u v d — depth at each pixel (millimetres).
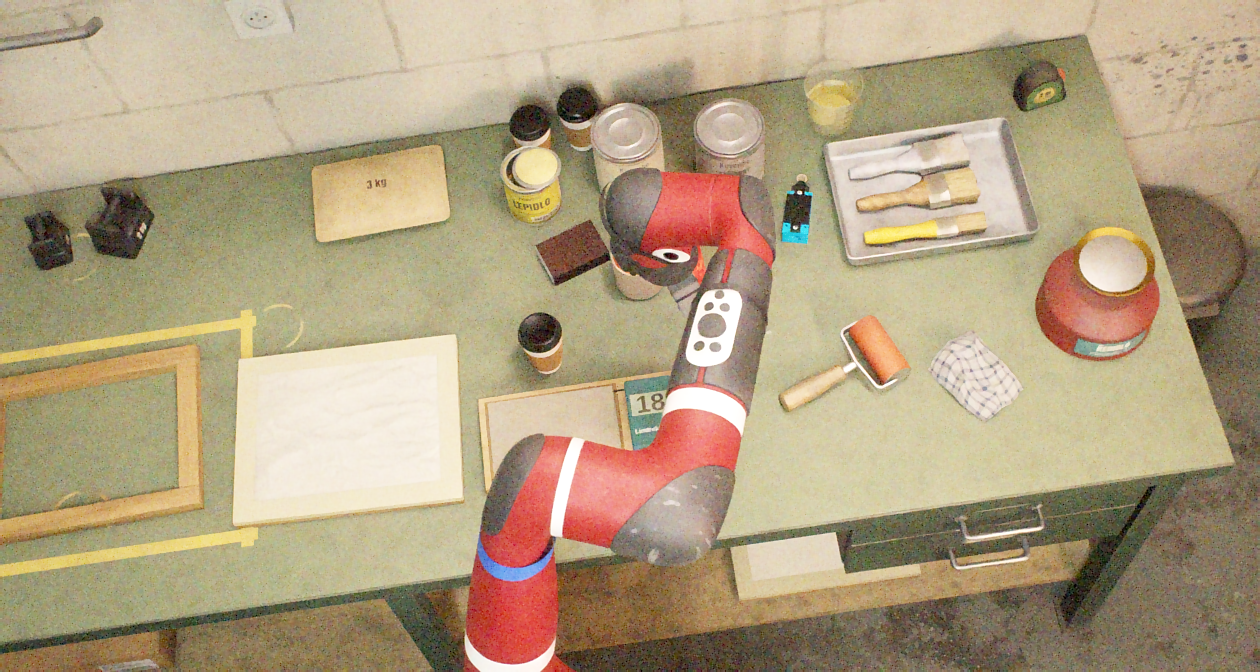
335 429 2203
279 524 2167
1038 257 2267
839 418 2171
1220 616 2830
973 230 2278
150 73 2268
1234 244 2775
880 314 2244
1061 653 2823
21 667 2710
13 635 2121
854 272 2282
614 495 1477
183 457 2204
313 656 2767
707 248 2324
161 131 2393
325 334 2309
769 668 2856
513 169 2300
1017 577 2725
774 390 2200
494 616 1620
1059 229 2287
